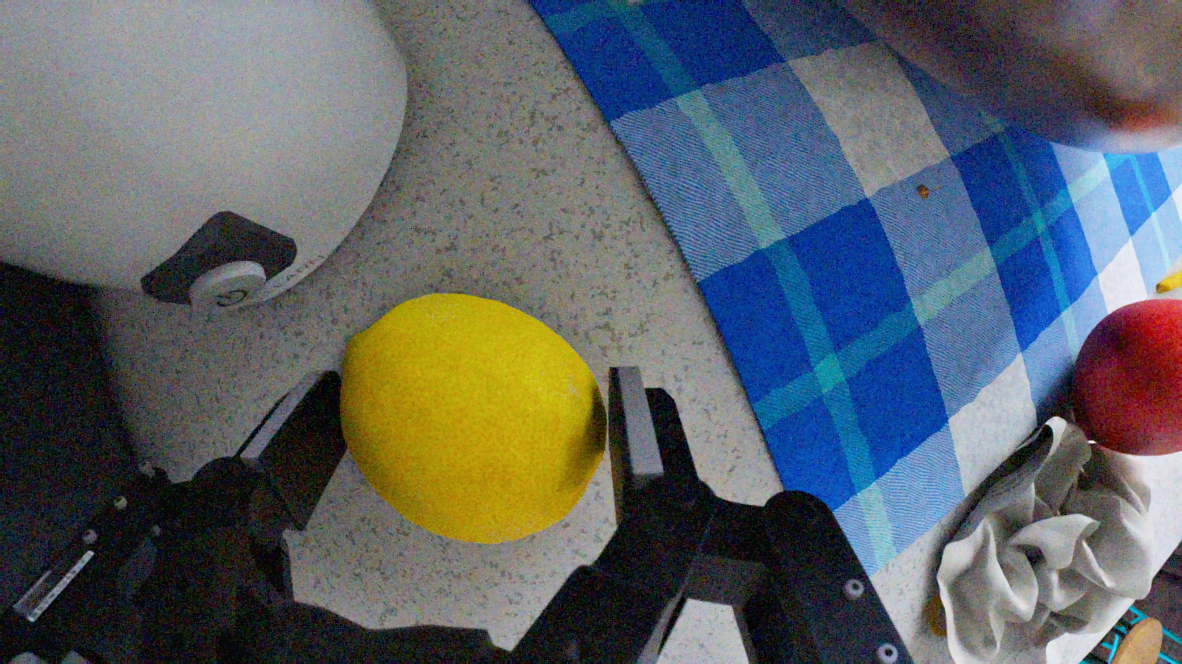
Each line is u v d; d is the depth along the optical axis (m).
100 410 0.119
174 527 0.059
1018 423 0.141
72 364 0.111
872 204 0.141
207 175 0.068
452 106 0.144
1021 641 0.141
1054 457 0.133
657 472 0.072
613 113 0.141
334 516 0.139
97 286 0.074
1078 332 0.142
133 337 0.140
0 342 0.083
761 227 0.141
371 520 0.140
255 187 0.082
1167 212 0.147
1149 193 0.147
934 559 0.142
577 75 0.145
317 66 0.080
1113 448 0.112
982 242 0.143
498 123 0.144
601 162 0.144
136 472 0.125
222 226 0.078
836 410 0.140
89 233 0.054
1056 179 0.145
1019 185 0.141
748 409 0.143
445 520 0.086
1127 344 0.101
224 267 0.085
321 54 0.080
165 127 0.053
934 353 0.141
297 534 0.139
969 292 0.142
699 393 0.142
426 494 0.084
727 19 0.143
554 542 0.140
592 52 0.142
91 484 0.101
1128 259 0.145
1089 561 0.101
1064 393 0.142
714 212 0.141
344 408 0.092
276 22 0.063
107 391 0.126
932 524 0.139
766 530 0.058
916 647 0.141
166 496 0.061
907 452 0.140
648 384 0.142
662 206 0.139
